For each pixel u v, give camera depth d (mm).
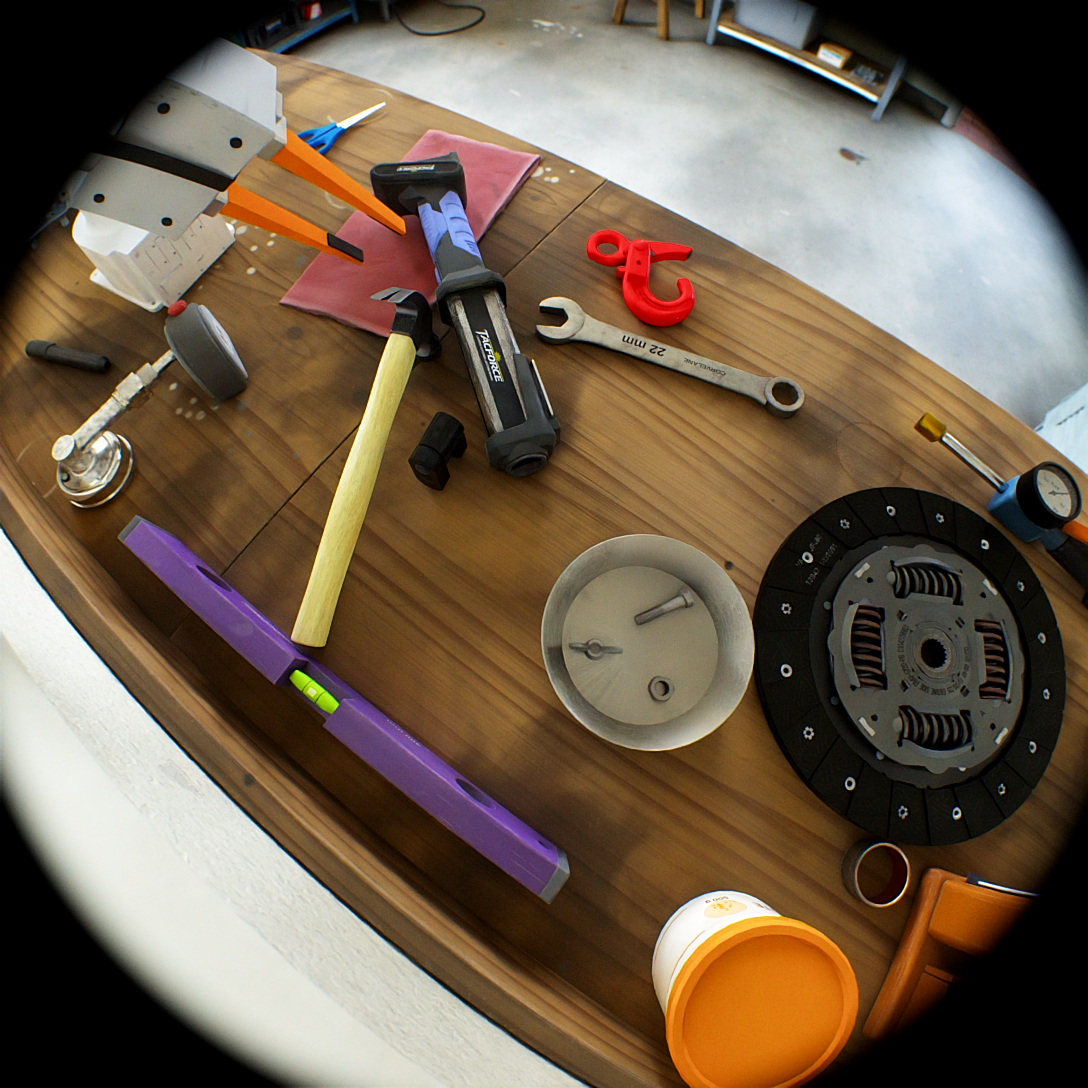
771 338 487
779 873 345
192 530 417
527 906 337
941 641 375
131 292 478
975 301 1682
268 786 296
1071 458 1211
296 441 444
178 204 252
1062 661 376
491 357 428
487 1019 260
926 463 448
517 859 303
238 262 511
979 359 1597
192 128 208
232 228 521
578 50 2109
